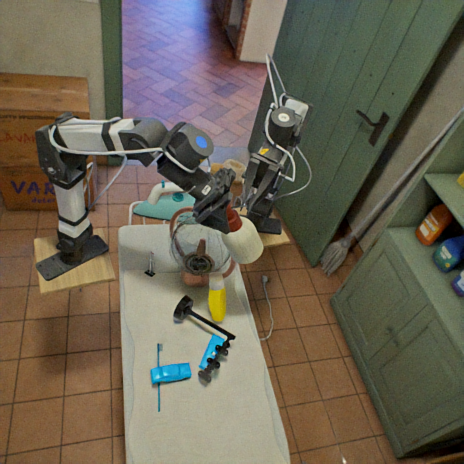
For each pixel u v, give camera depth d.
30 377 1.761
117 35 2.146
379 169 2.401
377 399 1.949
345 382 2.040
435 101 1.968
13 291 2.018
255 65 4.328
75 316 1.993
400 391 1.797
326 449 1.802
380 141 1.830
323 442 1.820
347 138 2.027
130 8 4.698
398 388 1.809
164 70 3.858
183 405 0.962
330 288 2.437
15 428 1.620
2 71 2.175
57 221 2.371
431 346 1.609
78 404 1.726
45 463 1.561
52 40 2.111
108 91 2.374
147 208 1.345
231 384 1.019
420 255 1.771
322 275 2.495
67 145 0.813
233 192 2.857
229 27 4.641
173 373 0.965
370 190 2.493
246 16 3.985
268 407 0.998
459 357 1.477
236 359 1.068
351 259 2.639
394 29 1.659
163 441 0.901
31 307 1.980
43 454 1.580
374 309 1.959
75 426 1.667
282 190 2.695
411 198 1.723
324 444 1.815
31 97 1.972
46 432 1.632
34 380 1.756
